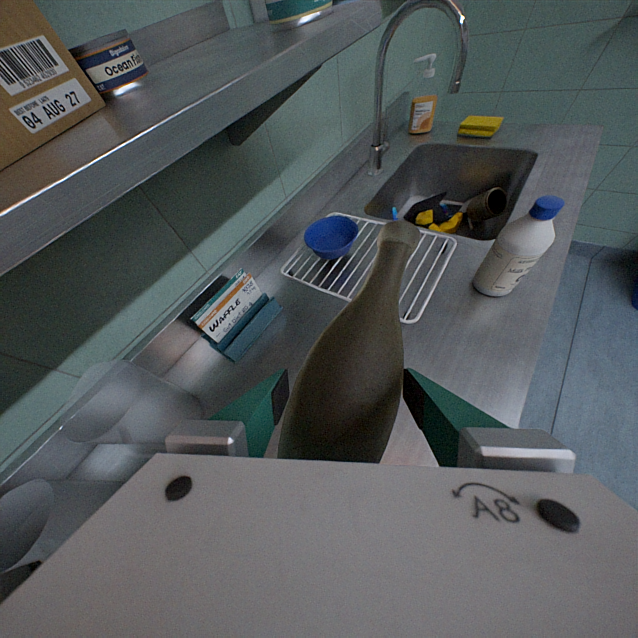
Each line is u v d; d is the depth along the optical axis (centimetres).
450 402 10.0
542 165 65.7
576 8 89.6
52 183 12.7
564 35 95.1
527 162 72.4
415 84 95.2
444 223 84.5
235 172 48.7
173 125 15.8
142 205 38.2
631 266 137.9
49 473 41.4
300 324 52.7
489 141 77.1
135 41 30.0
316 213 73.2
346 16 23.5
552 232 35.9
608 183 118.7
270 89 20.2
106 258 37.2
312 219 72.7
